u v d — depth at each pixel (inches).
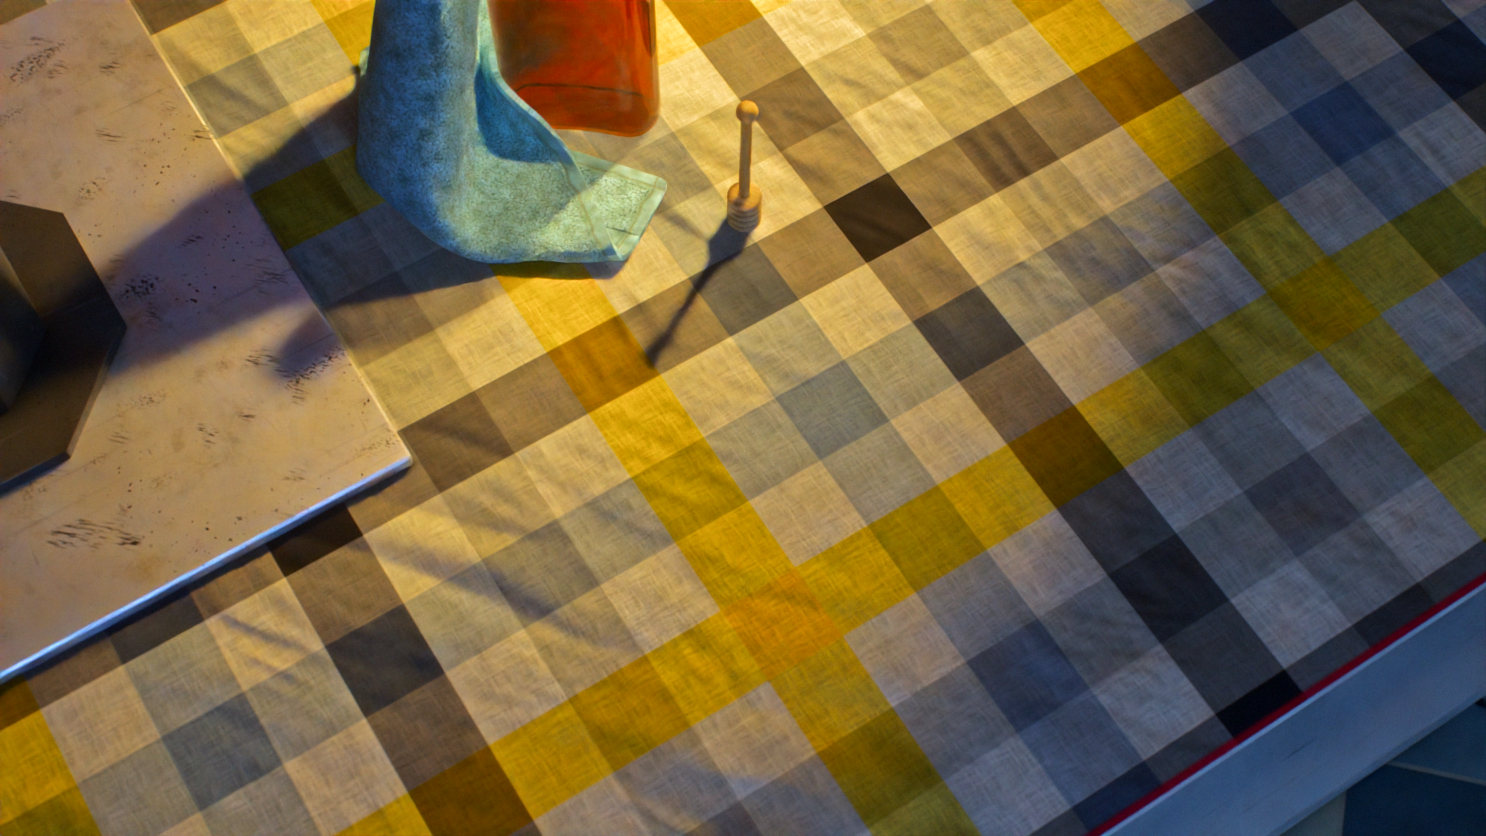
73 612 41.03
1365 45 48.88
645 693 40.84
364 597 41.74
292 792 39.77
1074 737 40.51
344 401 43.40
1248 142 47.46
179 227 45.44
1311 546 42.56
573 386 44.14
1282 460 43.51
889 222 46.26
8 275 41.97
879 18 49.05
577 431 43.62
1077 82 48.22
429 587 41.86
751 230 46.03
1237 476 43.32
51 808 39.55
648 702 40.75
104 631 41.31
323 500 42.29
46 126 46.70
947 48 48.65
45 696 40.63
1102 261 45.84
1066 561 42.33
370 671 40.98
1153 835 62.79
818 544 42.44
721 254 45.80
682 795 39.85
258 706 40.60
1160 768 40.23
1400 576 42.26
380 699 40.70
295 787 39.82
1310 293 45.52
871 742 40.41
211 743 40.22
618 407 43.91
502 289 45.28
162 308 44.44
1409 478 43.35
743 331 44.85
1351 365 44.65
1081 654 41.35
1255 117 47.81
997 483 43.16
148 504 42.20
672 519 42.67
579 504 42.80
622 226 45.93
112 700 40.61
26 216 45.11
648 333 44.80
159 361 43.81
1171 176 46.97
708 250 45.84
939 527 42.66
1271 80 48.33
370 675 40.94
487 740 40.33
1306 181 46.96
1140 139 47.46
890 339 44.80
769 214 46.32
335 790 39.80
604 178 46.55
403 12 41.84
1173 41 48.85
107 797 39.67
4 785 39.75
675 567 42.15
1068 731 40.57
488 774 40.00
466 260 45.63
